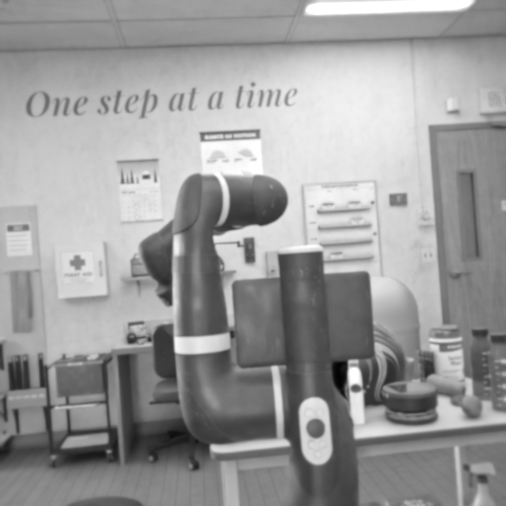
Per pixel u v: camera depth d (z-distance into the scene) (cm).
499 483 274.4
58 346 391.1
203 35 385.8
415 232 417.9
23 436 387.7
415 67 417.9
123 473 325.5
